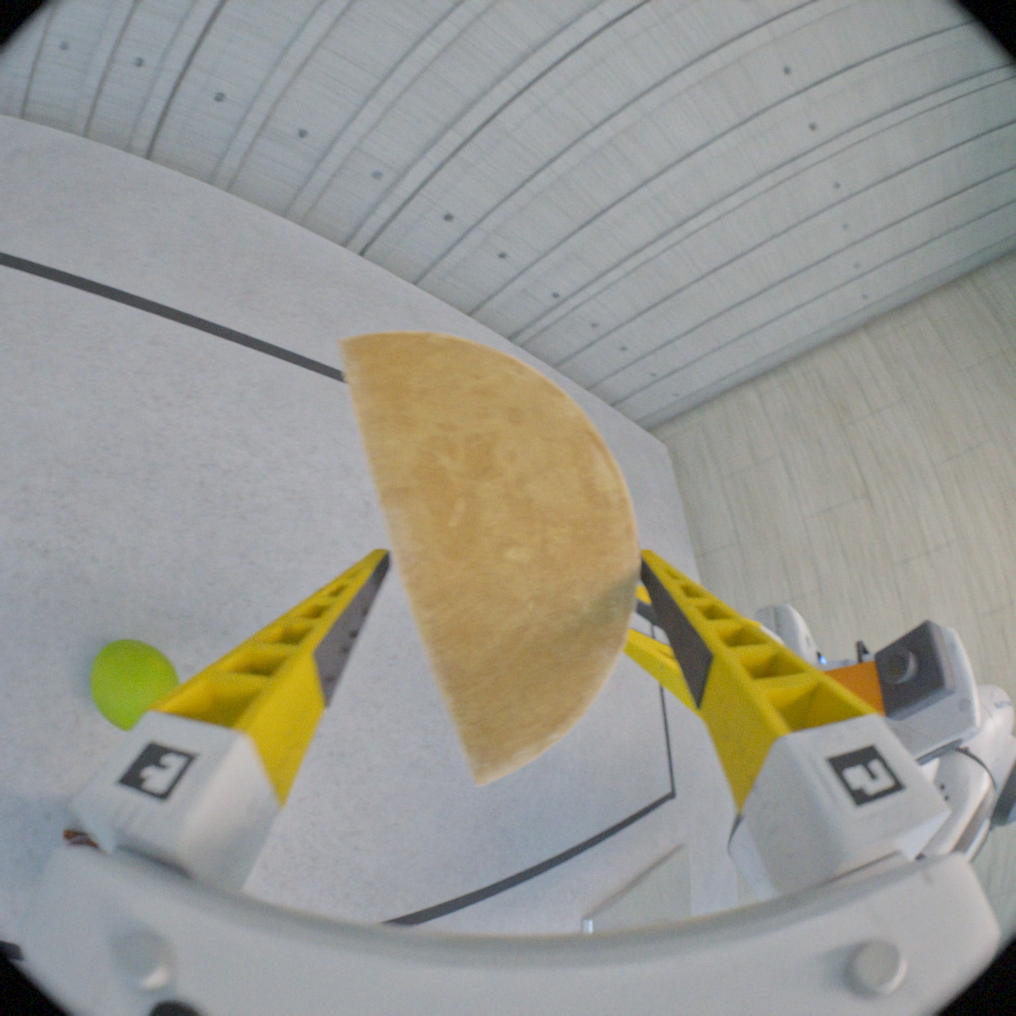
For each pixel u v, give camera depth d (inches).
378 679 17.20
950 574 31.08
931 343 34.86
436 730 18.11
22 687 7.93
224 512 15.05
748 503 48.78
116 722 8.69
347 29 15.62
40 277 10.91
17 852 5.43
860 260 32.57
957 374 32.50
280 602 15.51
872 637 35.80
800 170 24.64
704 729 35.32
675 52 17.92
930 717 6.06
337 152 22.82
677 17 15.66
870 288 35.91
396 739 16.67
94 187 13.03
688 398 54.01
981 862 18.55
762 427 49.04
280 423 17.96
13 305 9.95
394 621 18.75
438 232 30.35
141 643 10.18
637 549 4.93
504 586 4.62
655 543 39.46
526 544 4.80
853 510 39.92
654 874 23.16
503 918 15.95
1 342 9.51
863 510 39.11
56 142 11.20
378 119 21.47
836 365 43.24
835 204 27.18
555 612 4.59
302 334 20.21
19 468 9.65
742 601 46.95
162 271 15.38
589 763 23.85
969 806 7.25
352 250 30.31
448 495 4.89
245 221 19.45
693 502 53.82
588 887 20.03
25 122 9.48
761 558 46.44
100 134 15.80
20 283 10.19
